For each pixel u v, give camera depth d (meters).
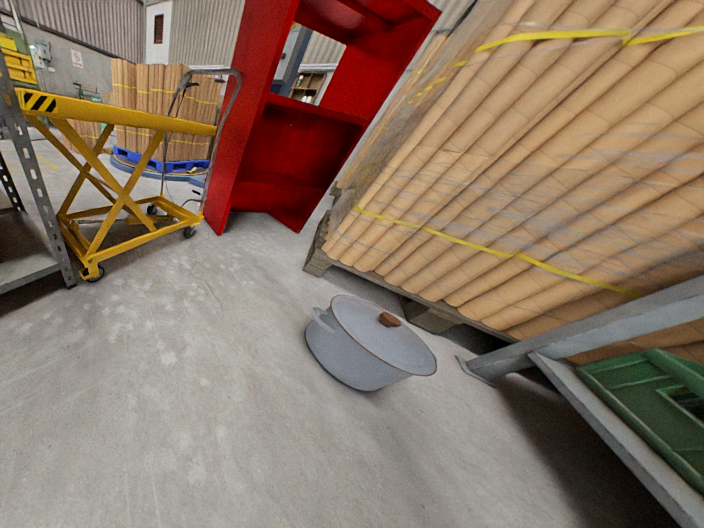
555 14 0.454
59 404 0.442
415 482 0.424
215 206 1.248
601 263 0.540
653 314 0.438
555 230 0.596
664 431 0.389
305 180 1.379
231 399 0.502
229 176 1.064
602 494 0.456
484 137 0.578
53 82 4.487
